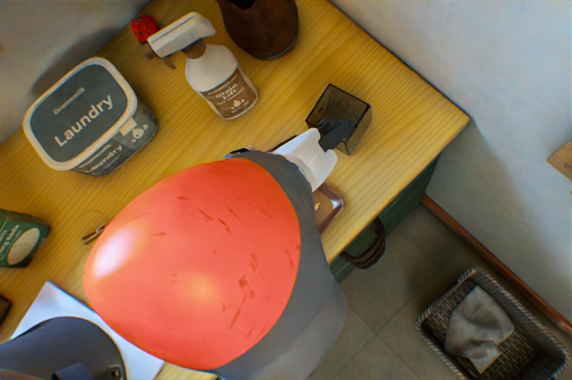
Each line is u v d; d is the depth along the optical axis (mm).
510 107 709
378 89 871
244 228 271
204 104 918
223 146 894
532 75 602
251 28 792
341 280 1536
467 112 841
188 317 259
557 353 1428
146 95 942
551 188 818
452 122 838
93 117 819
